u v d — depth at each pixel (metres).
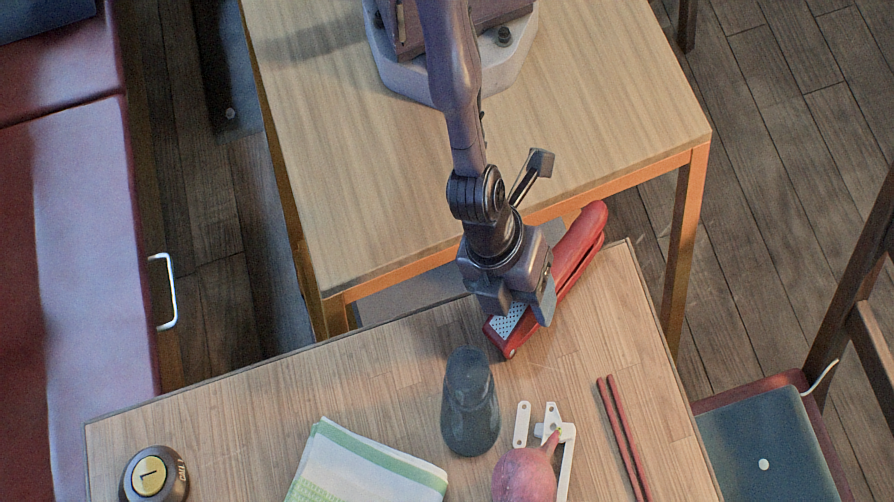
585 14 1.645
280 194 2.109
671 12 2.628
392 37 1.520
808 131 2.452
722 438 1.606
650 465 1.341
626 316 1.434
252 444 1.382
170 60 2.646
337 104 1.594
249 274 2.365
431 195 1.515
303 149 1.562
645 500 1.321
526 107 1.573
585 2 1.656
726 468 1.585
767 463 1.584
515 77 1.591
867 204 2.358
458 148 1.229
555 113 1.566
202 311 2.339
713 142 2.453
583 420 1.372
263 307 2.326
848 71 2.520
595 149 1.534
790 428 1.608
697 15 2.619
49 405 1.741
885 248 1.478
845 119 2.461
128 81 2.233
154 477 1.333
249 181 2.474
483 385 1.401
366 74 1.617
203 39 2.654
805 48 2.557
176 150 2.524
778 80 2.520
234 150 2.515
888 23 2.576
